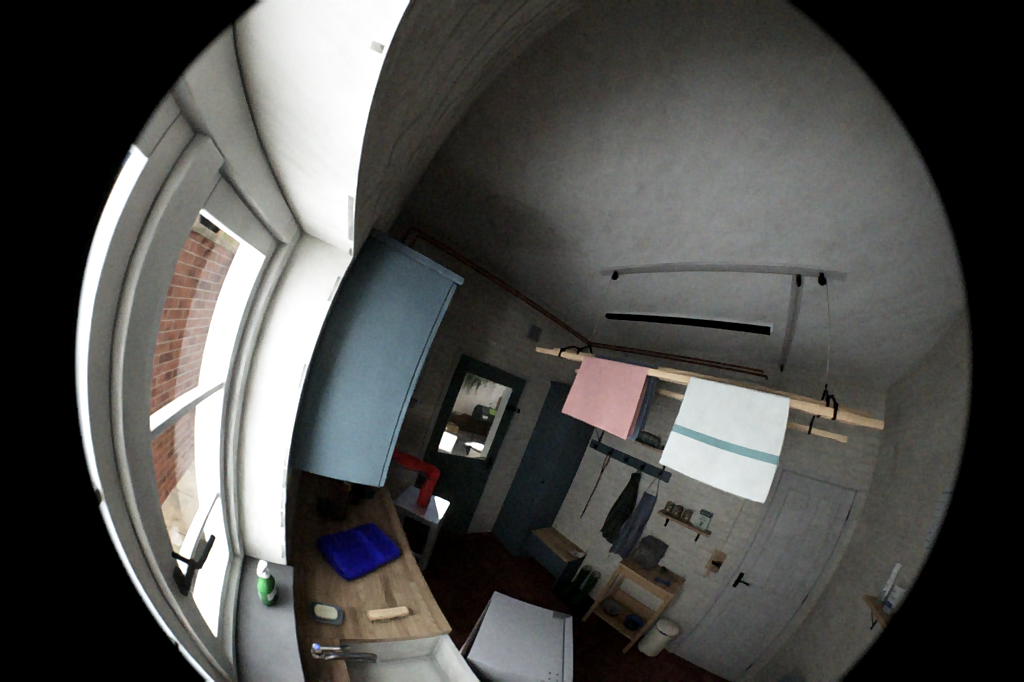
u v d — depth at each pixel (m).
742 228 0.772
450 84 0.225
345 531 0.859
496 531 2.806
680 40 0.226
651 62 0.342
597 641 1.367
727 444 0.678
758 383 1.723
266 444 0.423
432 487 1.697
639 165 0.771
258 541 0.377
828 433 0.586
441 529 2.458
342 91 0.081
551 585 2.140
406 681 0.412
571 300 2.488
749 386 0.778
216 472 0.272
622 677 0.920
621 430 1.000
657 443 2.235
